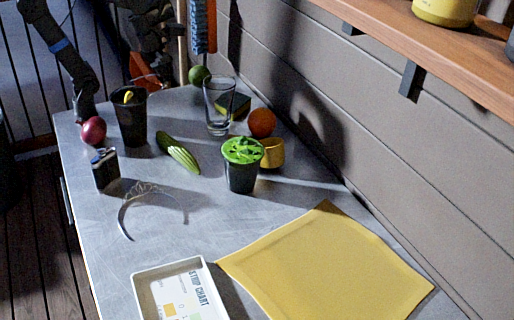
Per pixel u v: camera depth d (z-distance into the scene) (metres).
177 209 0.877
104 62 2.516
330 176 0.989
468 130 0.619
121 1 0.973
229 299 0.715
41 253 1.820
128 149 1.026
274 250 0.801
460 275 0.703
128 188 0.917
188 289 0.720
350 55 0.832
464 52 0.418
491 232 0.622
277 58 1.103
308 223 0.861
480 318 0.681
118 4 0.970
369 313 0.700
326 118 0.970
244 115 1.175
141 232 0.821
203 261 0.754
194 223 0.849
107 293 0.706
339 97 0.904
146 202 0.887
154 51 1.085
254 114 1.056
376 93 0.793
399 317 0.693
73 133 1.066
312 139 1.050
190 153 0.982
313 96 0.996
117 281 0.727
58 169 2.279
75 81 1.034
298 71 1.026
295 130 1.116
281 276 0.754
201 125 1.124
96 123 0.990
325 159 1.019
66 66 1.000
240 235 0.831
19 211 2.009
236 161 0.851
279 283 0.742
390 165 0.809
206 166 0.992
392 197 0.827
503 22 0.516
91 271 0.739
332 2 0.539
